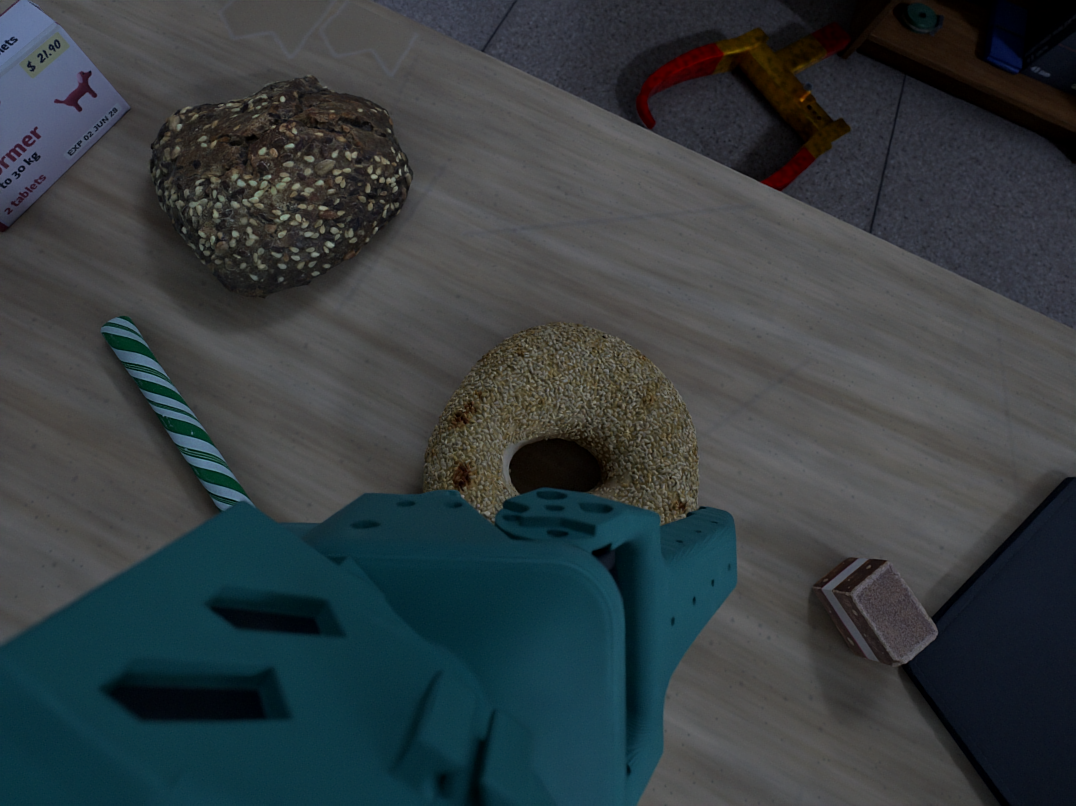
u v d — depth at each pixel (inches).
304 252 10.45
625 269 12.26
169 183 10.49
